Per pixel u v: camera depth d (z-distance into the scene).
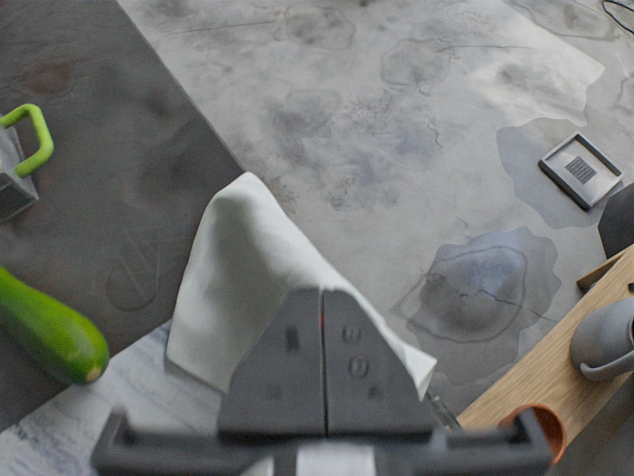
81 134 0.425
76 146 0.417
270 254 0.257
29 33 0.516
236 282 0.343
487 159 1.453
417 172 1.433
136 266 0.355
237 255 0.353
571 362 0.818
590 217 1.344
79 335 0.281
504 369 1.138
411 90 1.605
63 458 0.283
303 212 1.373
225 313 0.329
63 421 0.296
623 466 0.877
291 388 0.138
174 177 0.395
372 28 1.778
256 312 0.333
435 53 1.701
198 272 0.339
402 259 1.293
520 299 1.226
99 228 0.373
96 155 0.411
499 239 1.315
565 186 1.379
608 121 1.534
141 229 0.371
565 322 0.856
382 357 0.153
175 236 0.367
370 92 1.603
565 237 1.313
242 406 0.123
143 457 0.110
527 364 0.821
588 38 1.763
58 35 0.508
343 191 1.405
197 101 1.606
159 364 0.315
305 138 1.508
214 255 0.348
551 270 1.264
